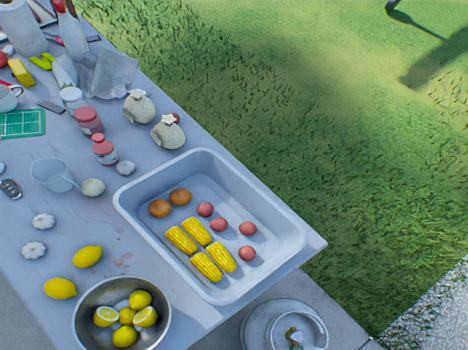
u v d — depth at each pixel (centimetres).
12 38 128.1
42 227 103.6
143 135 125.6
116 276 92.2
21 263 100.7
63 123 124.3
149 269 103.9
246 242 110.5
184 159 109.2
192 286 90.8
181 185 117.4
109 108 129.5
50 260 102.0
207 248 104.7
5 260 100.6
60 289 93.6
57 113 126.0
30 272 99.9
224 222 108.7
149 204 109.1
